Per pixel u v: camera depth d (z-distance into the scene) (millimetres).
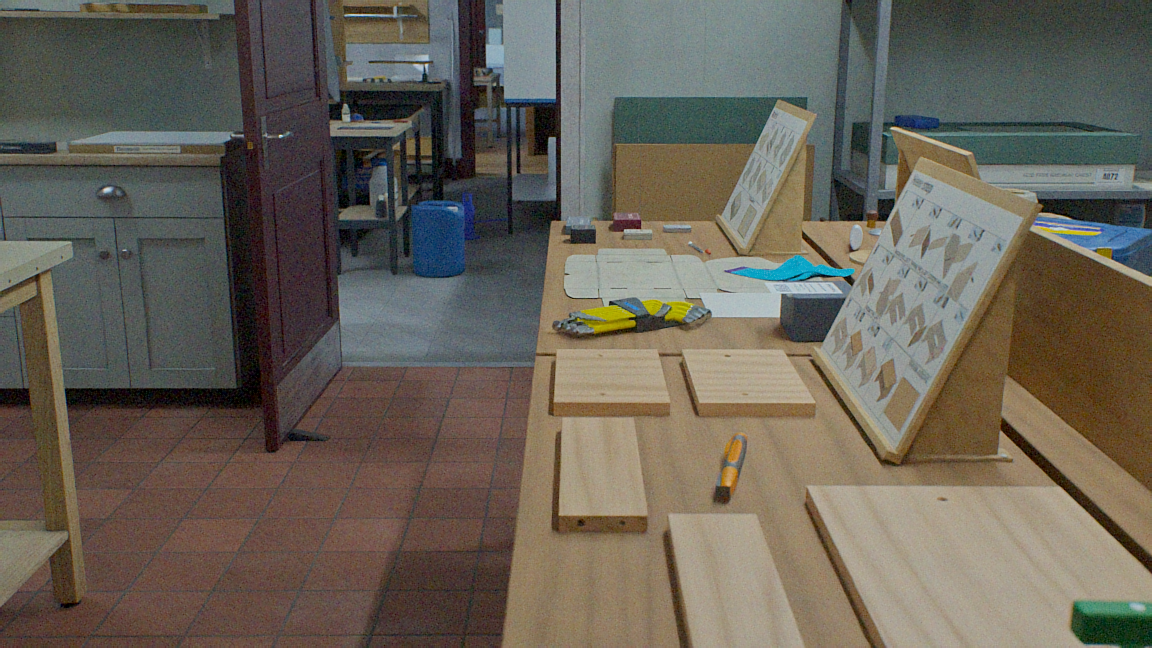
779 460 1359
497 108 13278
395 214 6188
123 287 3988
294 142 3850
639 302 1958
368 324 5252
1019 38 4259
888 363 1475
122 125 4330
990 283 1292
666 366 1724
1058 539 1117
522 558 1111
